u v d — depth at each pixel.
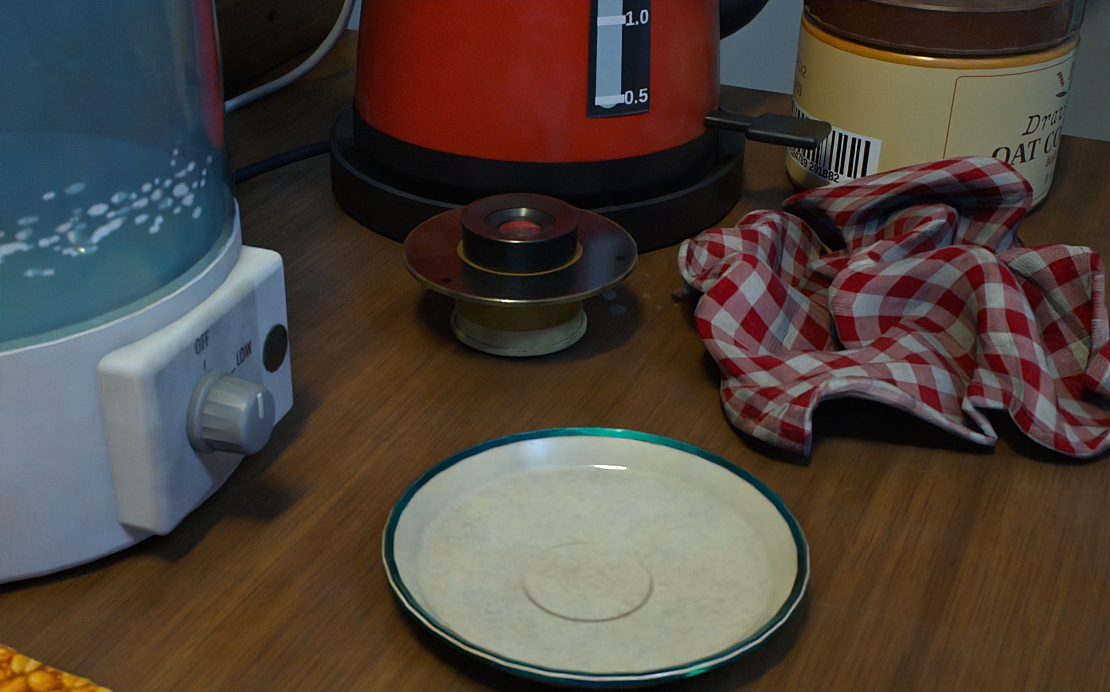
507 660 0.392
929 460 0.499
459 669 0.414
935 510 0.475
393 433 0.516
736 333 0.528
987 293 0.514
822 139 0.625
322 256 0.633
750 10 0.712
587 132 0.607
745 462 0.499
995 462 0.497
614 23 0.593
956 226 0.568
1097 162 0.709
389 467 0.499
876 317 0.532
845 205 0.574
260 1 0.803
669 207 0.626
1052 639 0.422
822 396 0.489
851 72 0.629
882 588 0.442
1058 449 0.490
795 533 0.438
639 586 0.438
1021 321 0.507
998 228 0.559
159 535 0.468
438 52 0.606
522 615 0.427
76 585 0.447
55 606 0.439
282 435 0.516
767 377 0.511
